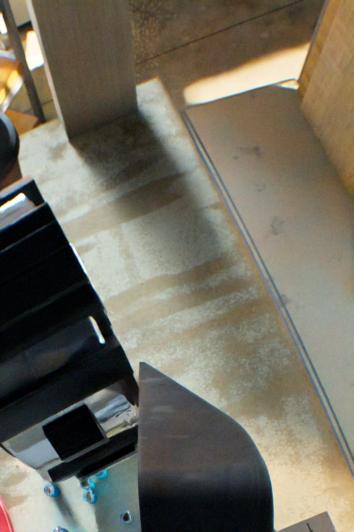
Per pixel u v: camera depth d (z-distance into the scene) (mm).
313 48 883
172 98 1371
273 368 428
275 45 1334
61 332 110
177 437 78
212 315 443
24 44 1474
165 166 468
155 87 480
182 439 77
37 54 1445
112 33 389
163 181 466
